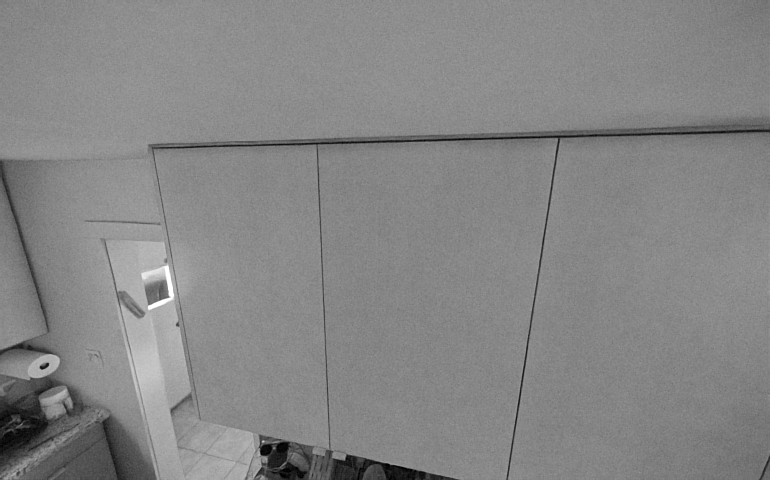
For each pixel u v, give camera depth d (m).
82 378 1.631
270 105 0.403
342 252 0.712
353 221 0.686
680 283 0.561
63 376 1.669
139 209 1.245
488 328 0.672
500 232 0.616
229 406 0.936
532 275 0.621
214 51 0.246
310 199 0.698
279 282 0.776
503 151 0.578
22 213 1.421
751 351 0.561
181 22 0.203
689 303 0.566
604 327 0.613
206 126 0.544
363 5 0.182
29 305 1.494
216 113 0.449
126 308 1.445
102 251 1.334
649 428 0.642
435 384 0.740
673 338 0.587
